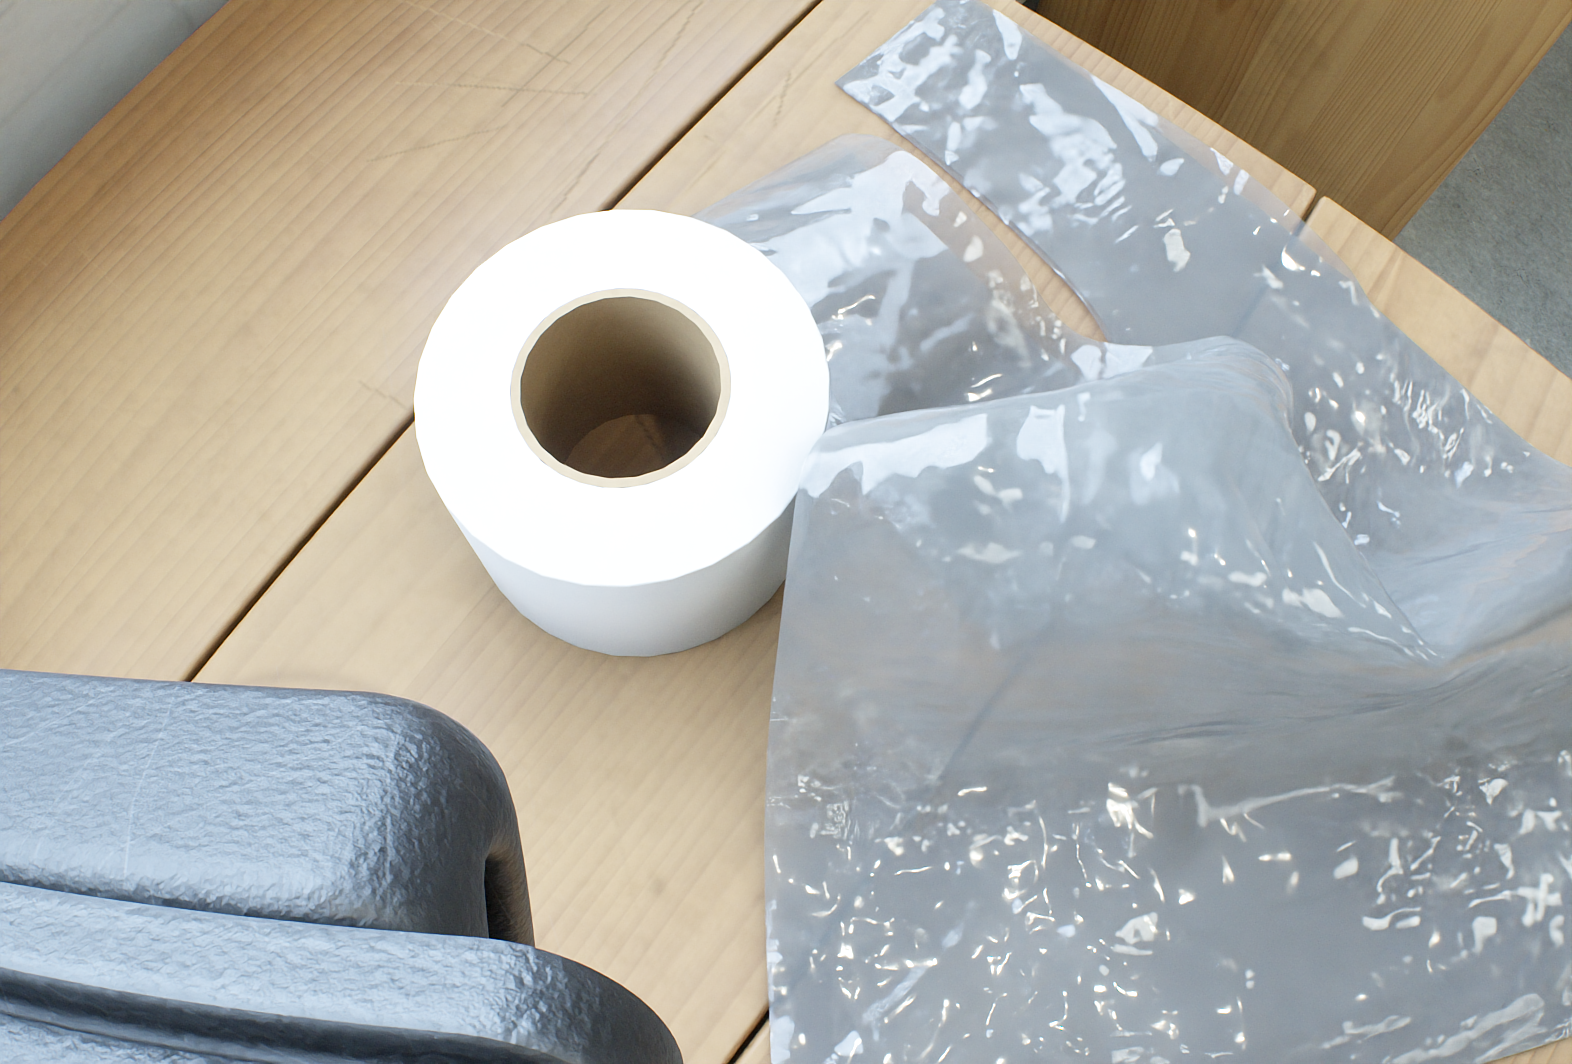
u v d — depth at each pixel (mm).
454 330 246
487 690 282
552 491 235
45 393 302
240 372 307
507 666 284
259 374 307
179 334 310
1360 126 1117
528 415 252
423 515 296
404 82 340
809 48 349
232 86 338
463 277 318
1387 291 331
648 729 281
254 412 303
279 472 298
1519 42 906
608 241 254
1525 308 1275
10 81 313
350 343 311
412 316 314
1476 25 925
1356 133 1128
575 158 332
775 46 349
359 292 316
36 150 340
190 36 345
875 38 351
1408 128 1076
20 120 326
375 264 319
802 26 351
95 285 314
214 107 335
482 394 242
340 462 299
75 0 316
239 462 298
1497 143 1358
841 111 341
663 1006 261
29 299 312
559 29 348
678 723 282
